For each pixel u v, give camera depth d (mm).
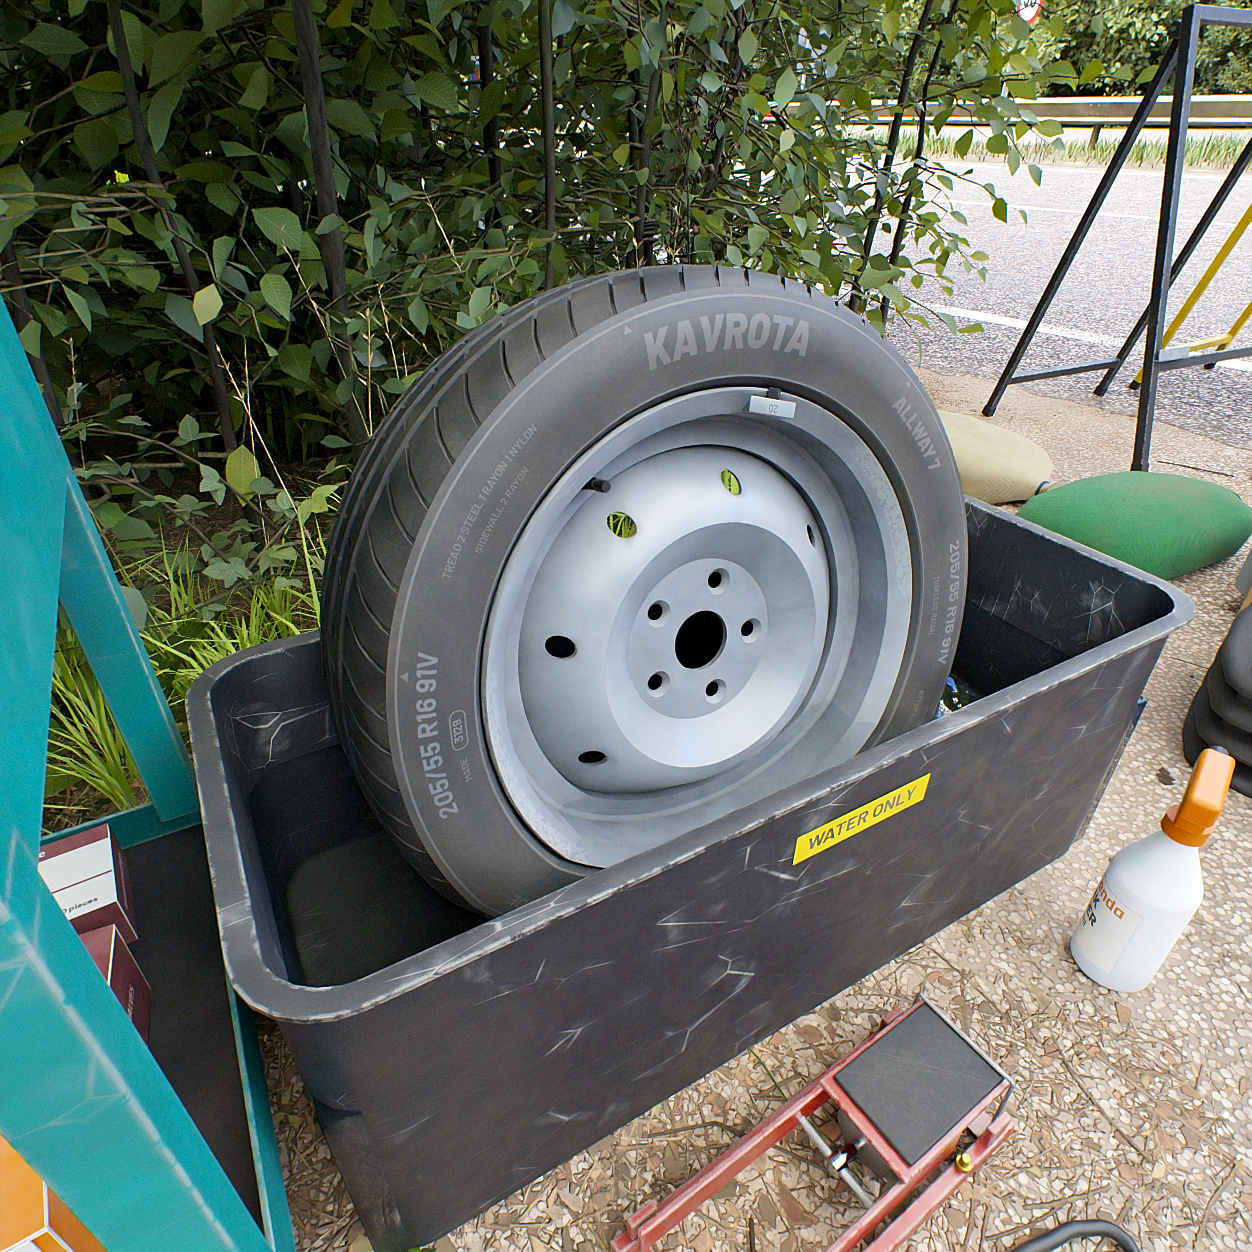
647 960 554
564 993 520
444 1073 495
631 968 548
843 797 582
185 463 1171
